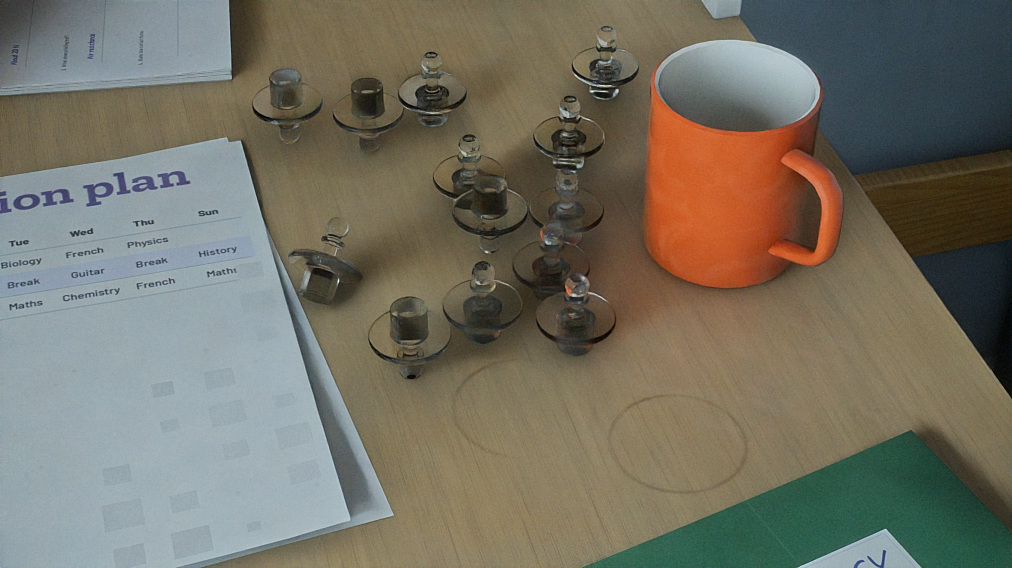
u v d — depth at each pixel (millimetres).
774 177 847
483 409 825
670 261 892
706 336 865
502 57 1050
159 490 783
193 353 851
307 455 793
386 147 981
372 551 760
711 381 841
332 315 875
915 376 844
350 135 990
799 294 889
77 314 872
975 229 1604
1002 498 785
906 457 790
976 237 1611
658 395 833
